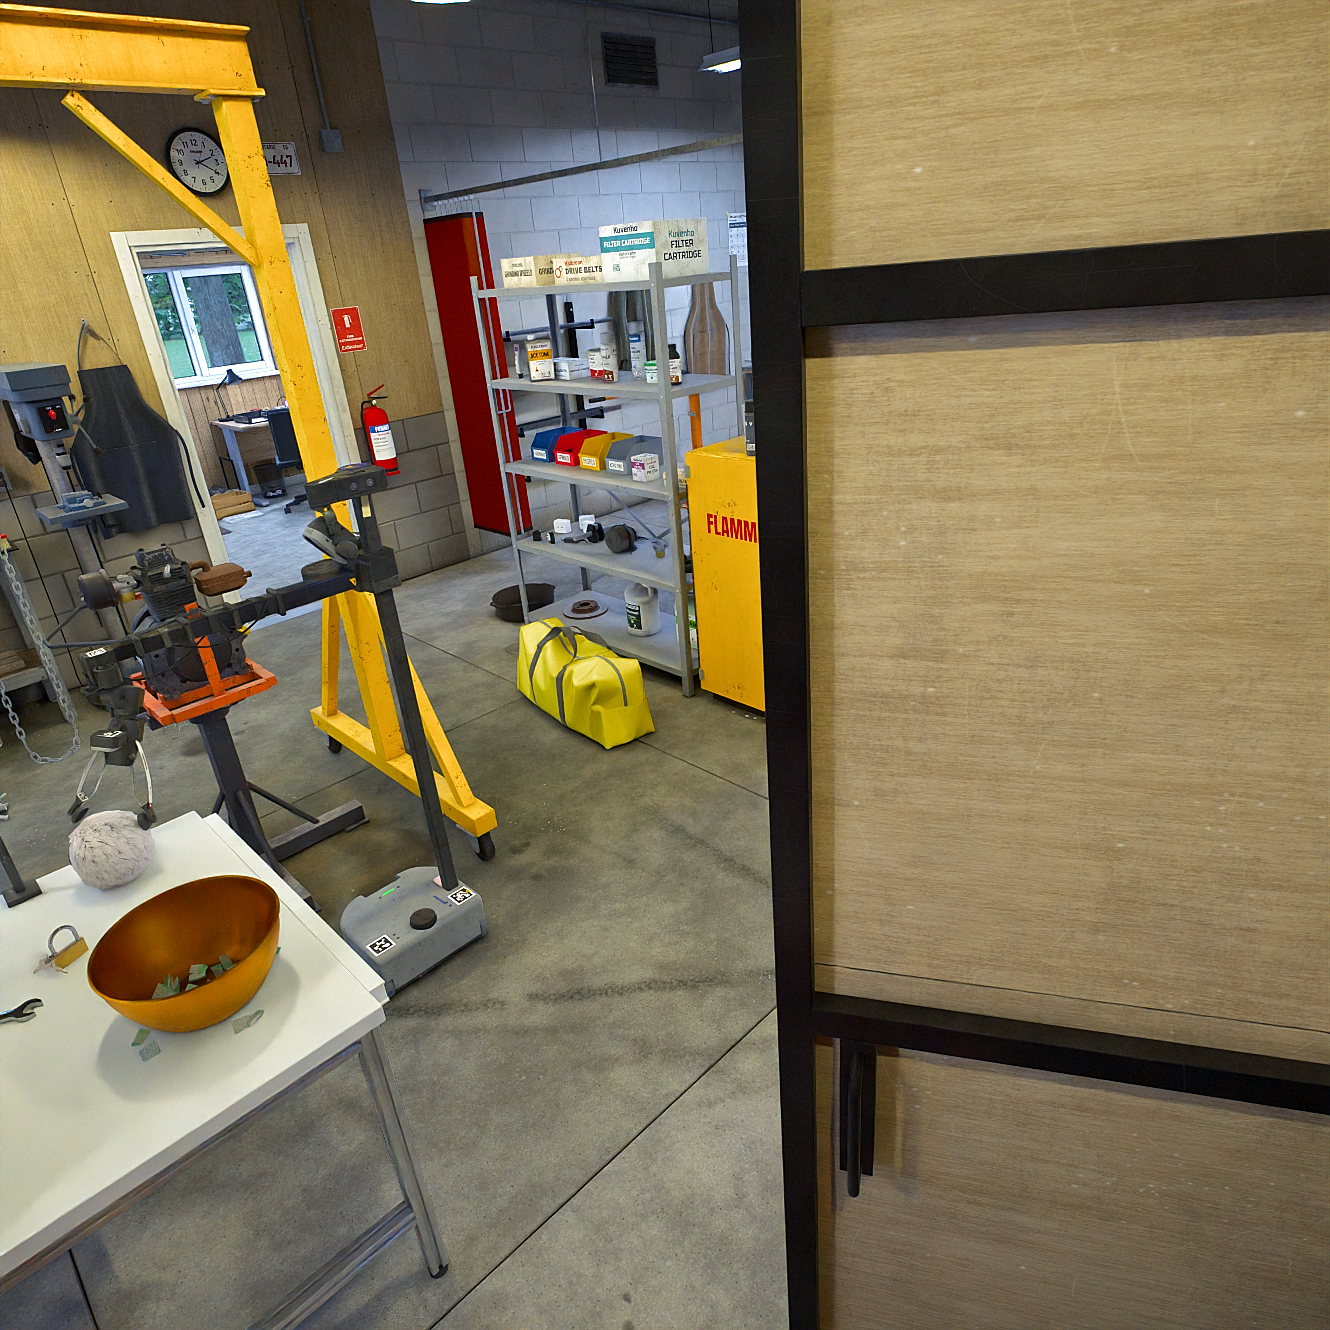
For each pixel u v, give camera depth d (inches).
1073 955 34.94
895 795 34.01
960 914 35.54
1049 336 26.04
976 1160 41.13
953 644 30.83
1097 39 22.88
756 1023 89.05
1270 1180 37.06
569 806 126.99
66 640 177.14
